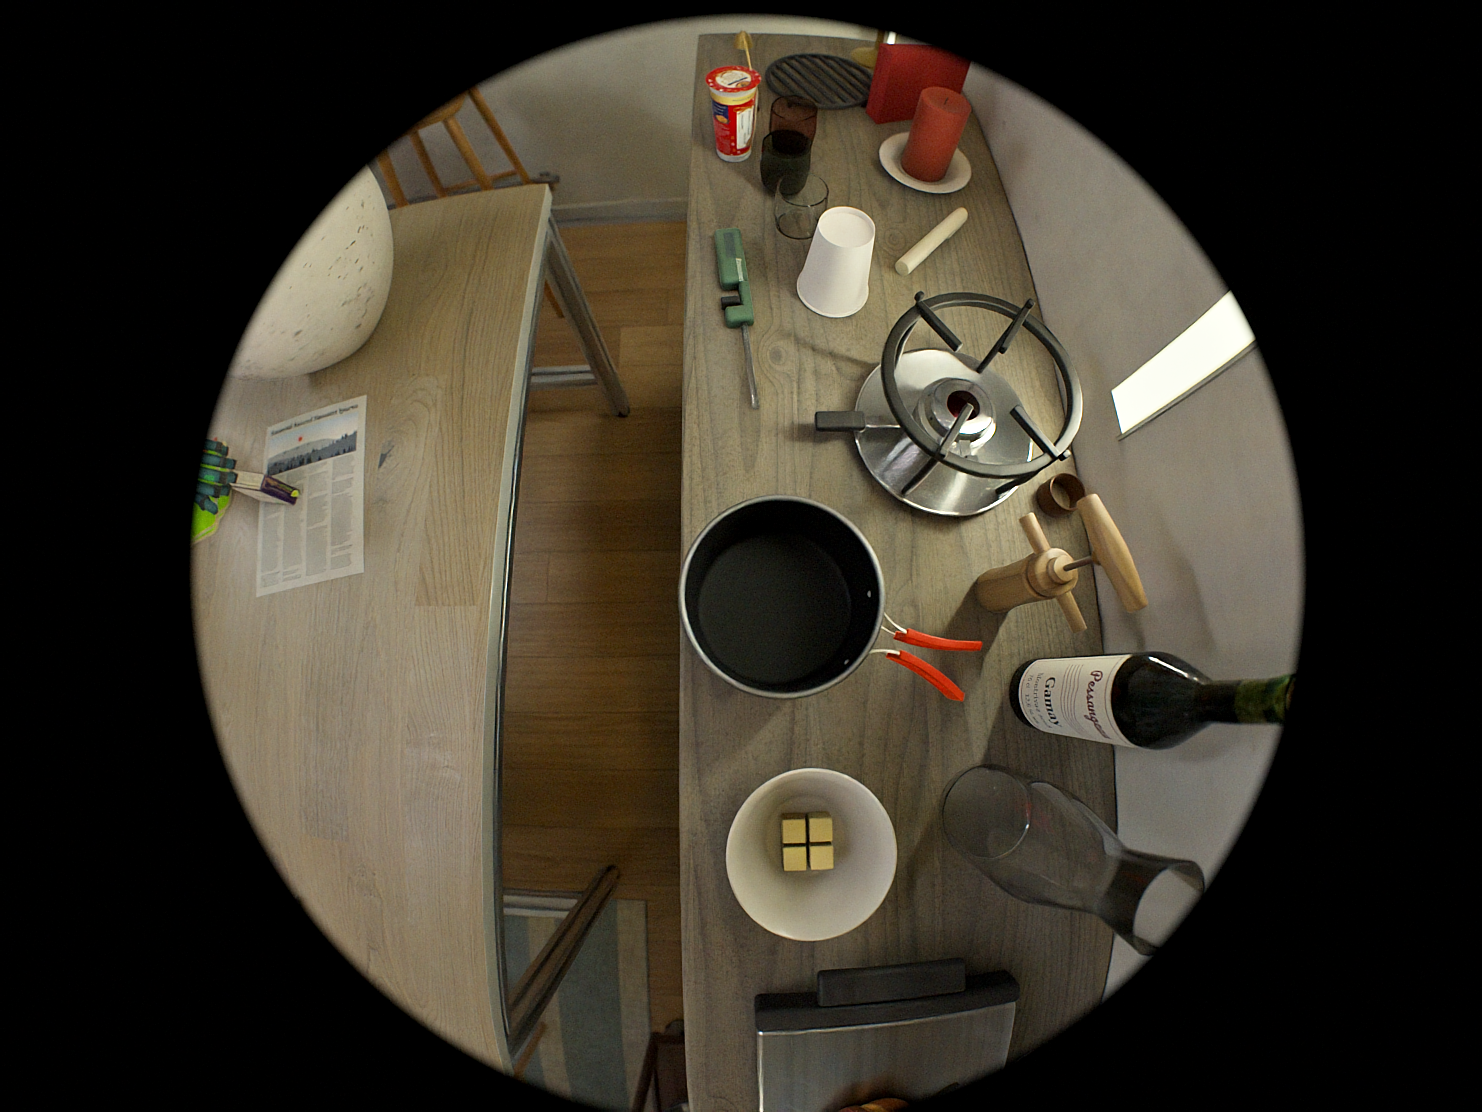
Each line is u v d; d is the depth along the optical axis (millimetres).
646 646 1412
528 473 1514
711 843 457
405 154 1325
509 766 1339
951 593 508
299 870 561
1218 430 346
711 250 592
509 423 701
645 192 1639
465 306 738
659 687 1389
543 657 1402
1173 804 390
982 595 491
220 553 652
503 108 1249
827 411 513
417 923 557
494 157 1430
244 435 693
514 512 741
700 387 552
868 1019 383
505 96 1205
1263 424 297
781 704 484
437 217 780
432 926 557
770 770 471
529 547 1467
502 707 686
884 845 410
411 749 603
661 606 1435
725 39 701
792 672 489
